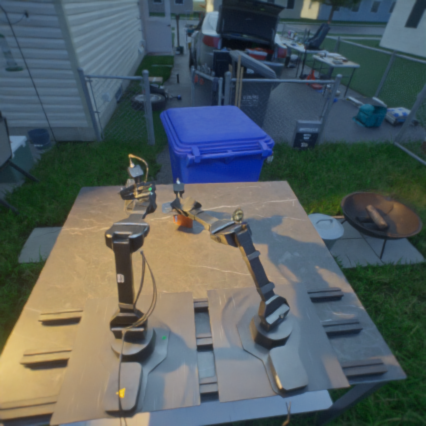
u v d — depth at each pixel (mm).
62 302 1024
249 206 1550
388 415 1352
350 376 836
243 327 921
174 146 1780
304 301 1020
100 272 1141
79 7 3478
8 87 3433
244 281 1136
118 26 5737
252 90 3491
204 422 1231
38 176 3118
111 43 5034
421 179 3424
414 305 2013
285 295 1038
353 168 3482
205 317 1000
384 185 3168
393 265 2253
